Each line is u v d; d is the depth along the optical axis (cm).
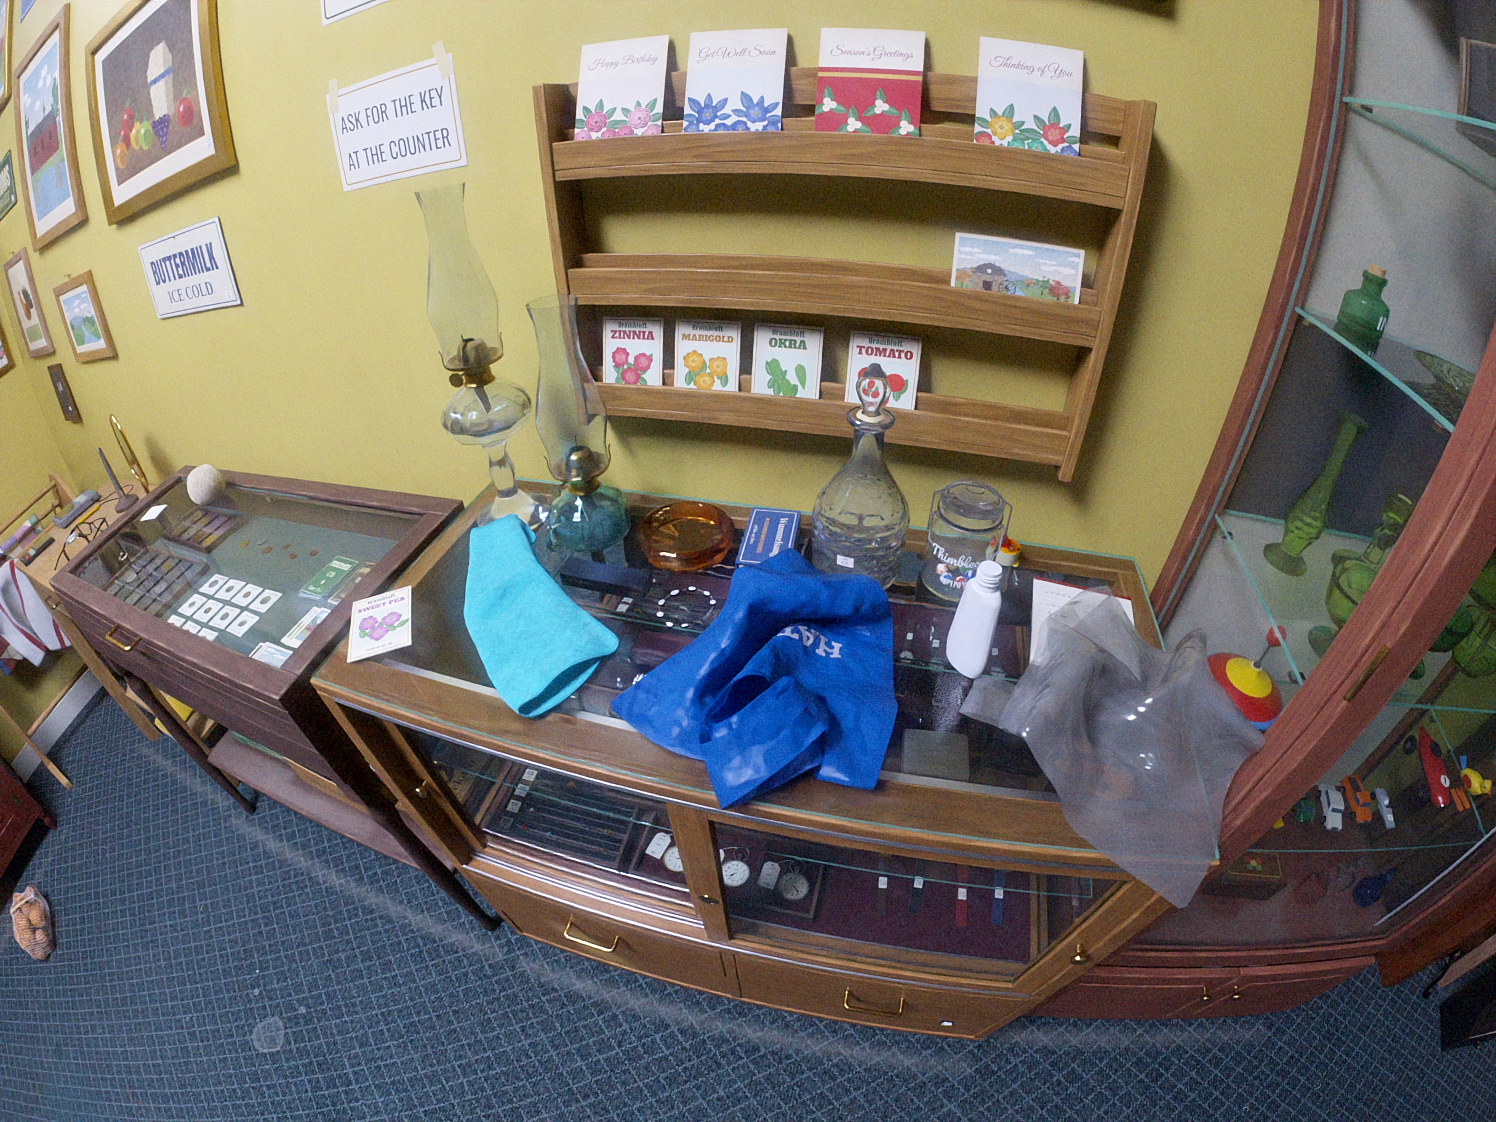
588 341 77.1
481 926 121.3
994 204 59.3
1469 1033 62.9
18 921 78.8
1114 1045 100.3
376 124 65.1
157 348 99.6
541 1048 103.9
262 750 127.1
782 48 52.8
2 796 96.1
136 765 144.1
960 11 47.7
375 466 104.9
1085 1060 98.9
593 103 58.2
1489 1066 55.9
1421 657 34.0
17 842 98.6
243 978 102.8
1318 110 39.8
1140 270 59.2
